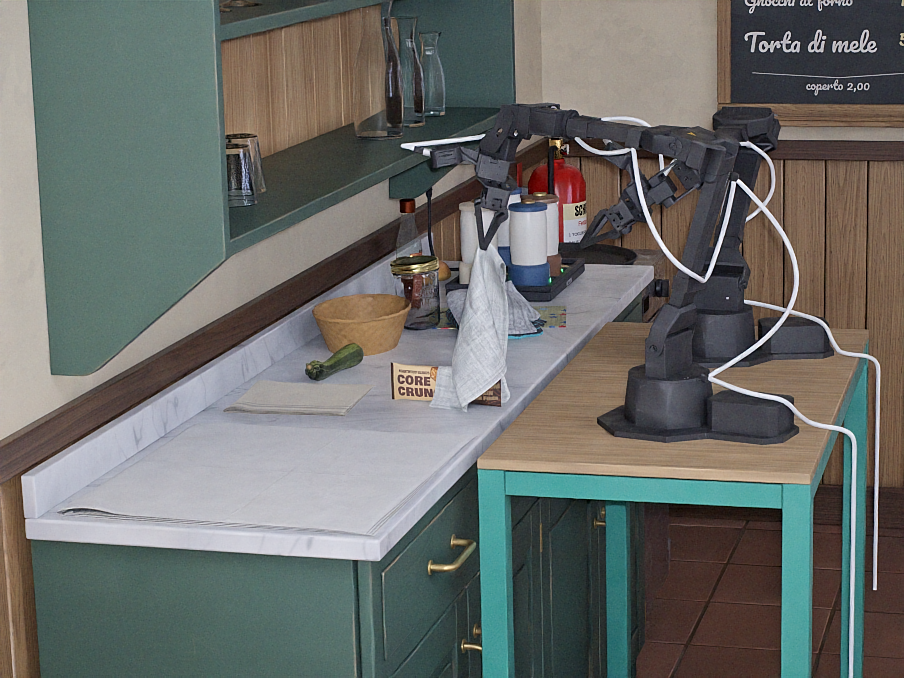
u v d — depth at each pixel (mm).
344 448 3251
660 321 3292
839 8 5611
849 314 5785
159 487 3070
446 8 4465
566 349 3883
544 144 5833
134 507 2973
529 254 4295
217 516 2922
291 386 3645
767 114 3850
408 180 4564
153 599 2952
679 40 5751
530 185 5519
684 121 5793
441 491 3108
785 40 5664
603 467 3157
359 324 3828
